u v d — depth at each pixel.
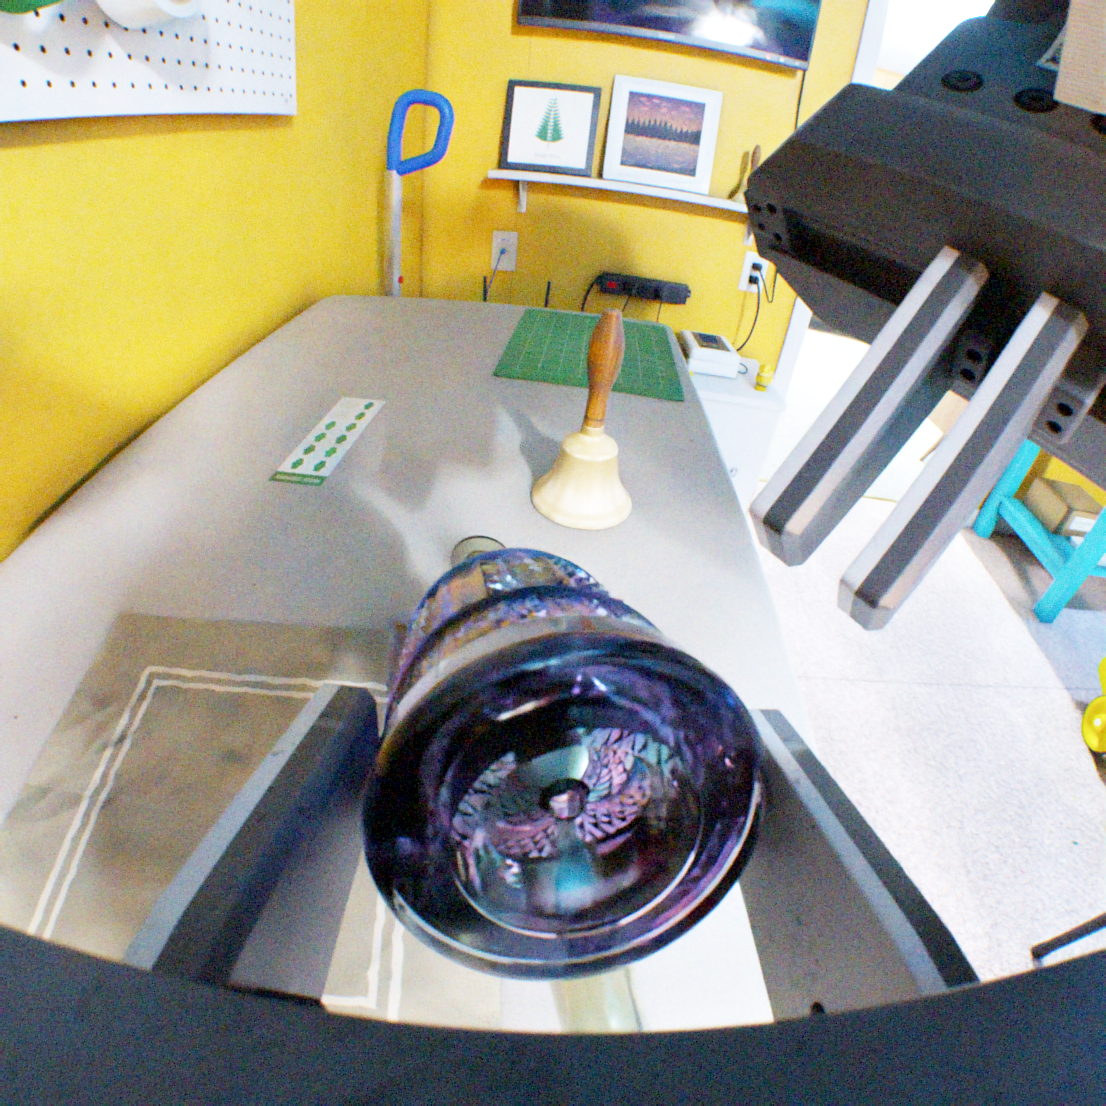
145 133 0.416
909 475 2.246
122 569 0.351
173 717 0.270
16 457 0.361
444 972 0.198
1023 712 1.256
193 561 0.366
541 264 1.523
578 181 1.272
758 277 1.481
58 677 0.275
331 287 0.956
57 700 0.263
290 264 0.785
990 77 0.075
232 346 0.675
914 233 0.085
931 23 2.511
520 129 1.258
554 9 1.041
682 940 0.217
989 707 1.266
